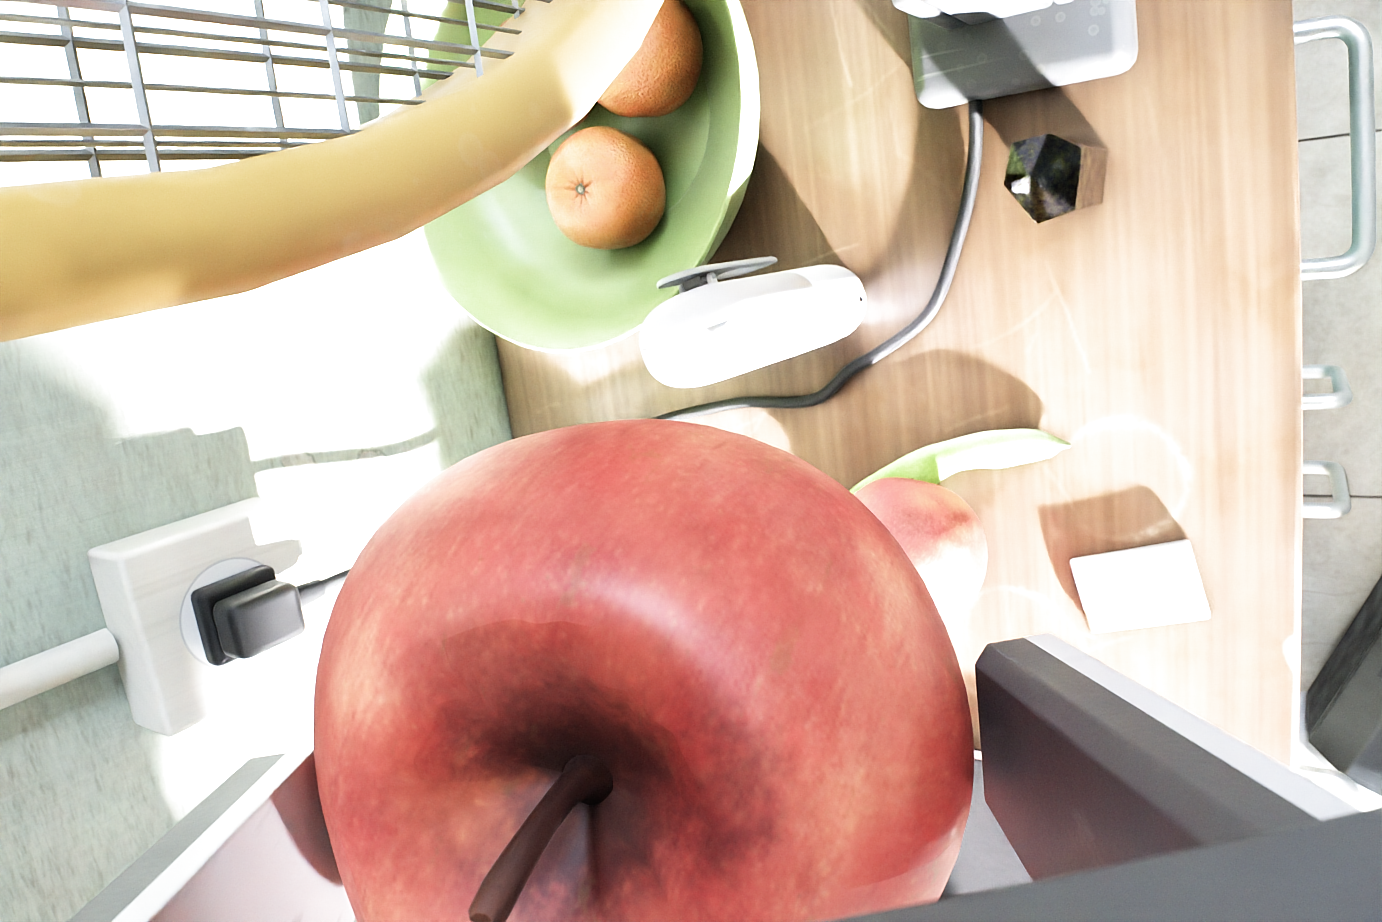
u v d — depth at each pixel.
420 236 0.497
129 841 0.395
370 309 0.509
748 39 0.389
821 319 0.386
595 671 0.078
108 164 0.391
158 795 0.407
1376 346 0.962
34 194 0.070
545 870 0.084
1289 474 0.361
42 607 0.368
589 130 0.453
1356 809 0.054
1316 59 0.931
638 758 0.082
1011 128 0.388
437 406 0.549
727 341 0.340
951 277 0.413
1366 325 0.962
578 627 0.077
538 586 0.078
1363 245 0.409
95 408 0.387
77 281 0.072
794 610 0.078
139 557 0.371
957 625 0.456
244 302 0.446
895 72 0.409
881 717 0.078
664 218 0.482
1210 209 0.355
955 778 0.085
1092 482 0.404
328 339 0.486
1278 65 0.331
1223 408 0.369
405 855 0.081
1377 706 0.861
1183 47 0.346
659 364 0.358
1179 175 0.358
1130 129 0.363
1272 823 0.054
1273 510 0.367
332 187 0.093
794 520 0.086
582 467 0.088
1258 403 0.361
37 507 0.367
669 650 0.075
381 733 0.080
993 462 0.420
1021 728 0.087
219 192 0.082
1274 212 0.343
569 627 0.077
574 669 0.078
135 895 0.065
